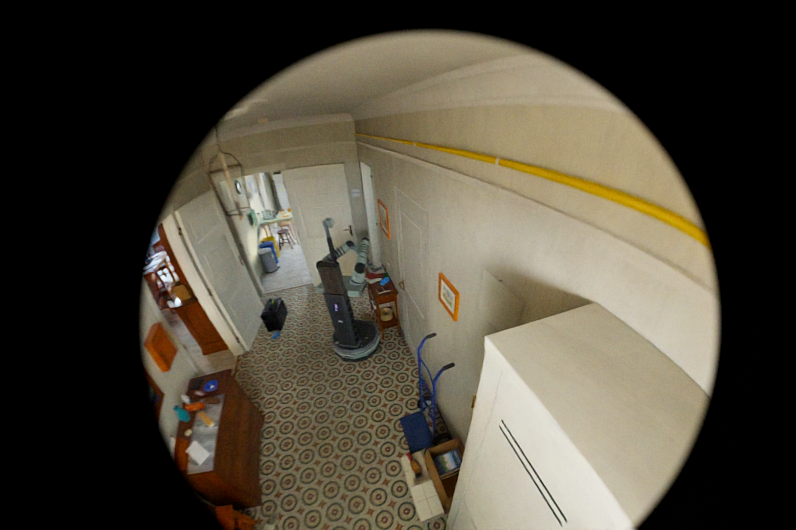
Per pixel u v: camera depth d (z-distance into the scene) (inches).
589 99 19.76
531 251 34.56
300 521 76.55
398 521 78.30
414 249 87.42
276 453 94.47
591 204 24.25
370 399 114.98
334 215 160.07
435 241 66.56
